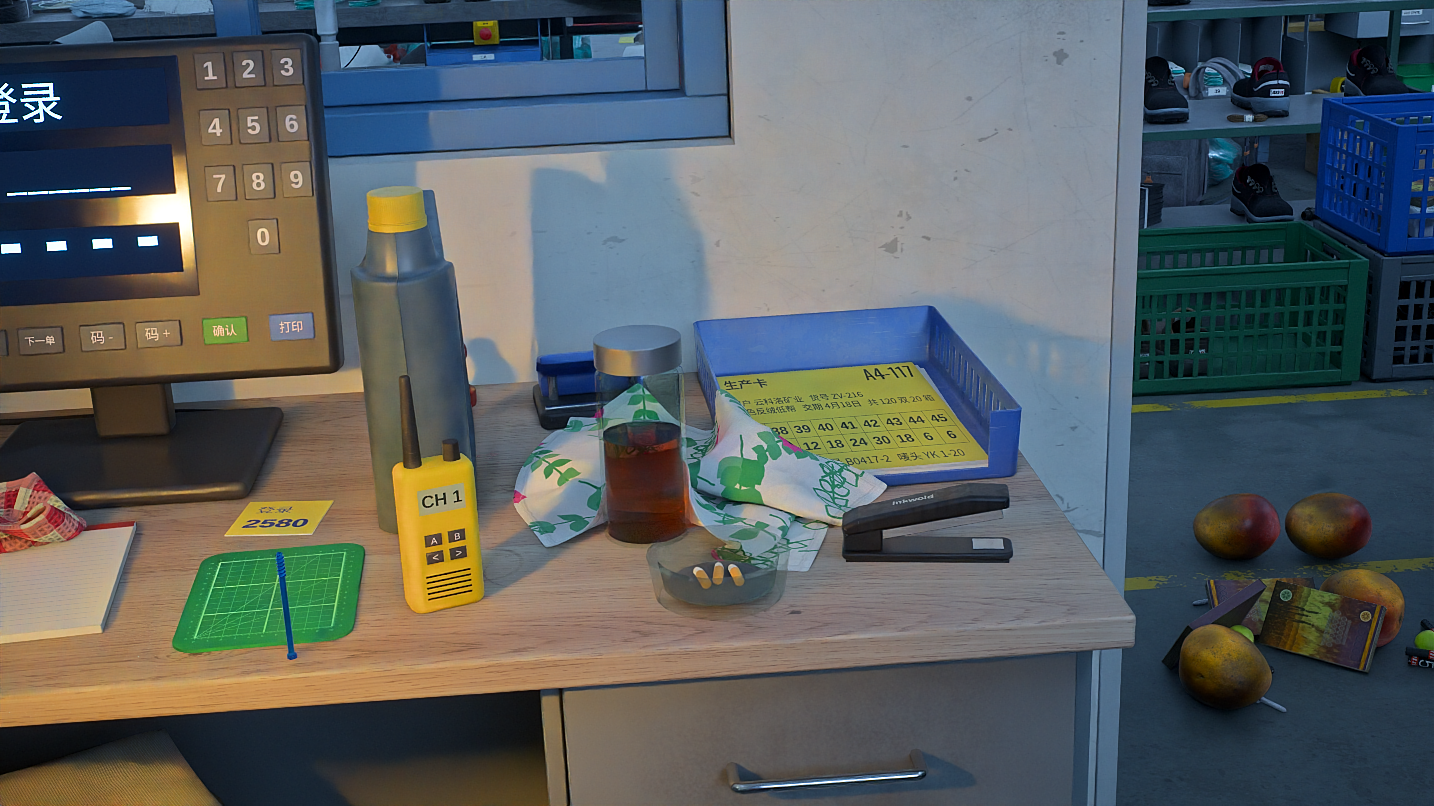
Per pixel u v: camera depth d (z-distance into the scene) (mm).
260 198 1606
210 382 1859
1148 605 3051
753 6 1780
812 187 1844
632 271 1857
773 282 1873
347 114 1822
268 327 1627
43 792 1566
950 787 1360
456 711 1964
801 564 1405
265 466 1666
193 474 1602
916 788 1358
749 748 1335
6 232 1596
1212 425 3891
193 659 1289
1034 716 1346
